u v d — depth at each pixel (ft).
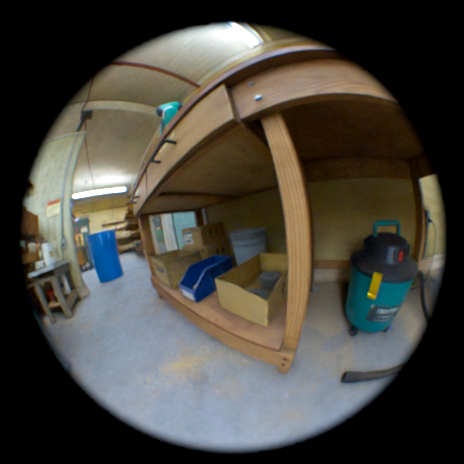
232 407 0.398
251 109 0.440
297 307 0.606
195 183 1.575
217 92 0.442
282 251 2.976
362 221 1.643
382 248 0.655
